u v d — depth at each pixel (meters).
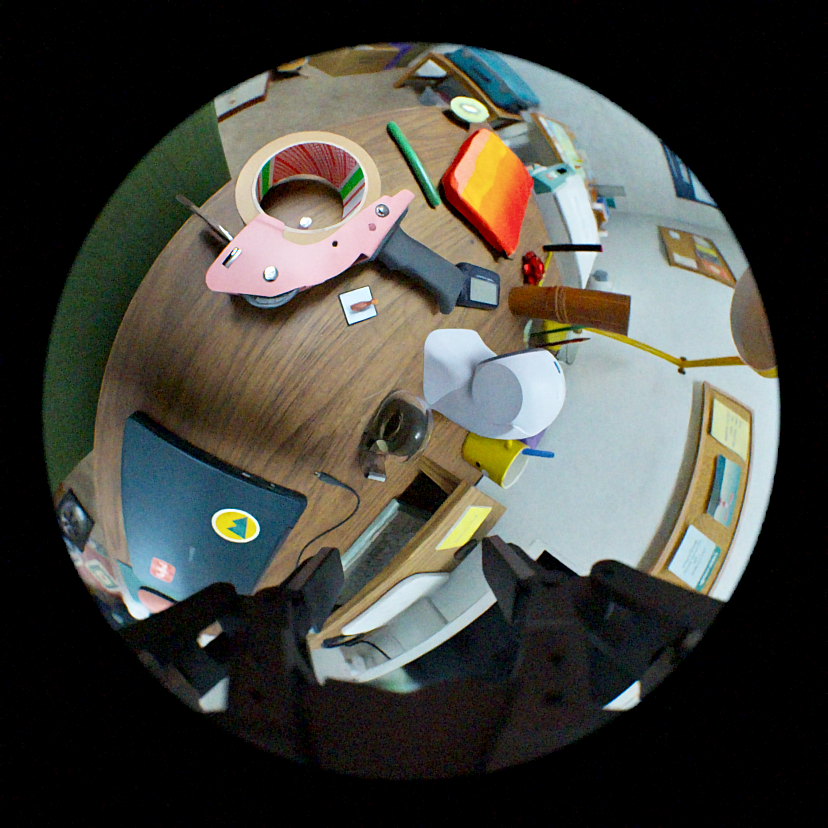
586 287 0.530
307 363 0.179
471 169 0.138
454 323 0.253
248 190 0.054
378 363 0.219
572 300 0.206
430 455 0.319
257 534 0.181
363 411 0.230
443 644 0.183
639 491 0.233
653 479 0.220
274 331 0.152
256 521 0.176
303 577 0.053
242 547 0.173
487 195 0.163
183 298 0.091
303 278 0.104
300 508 0.211
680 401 0.217
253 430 0.169
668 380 0.253
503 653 0.137
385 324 0.207
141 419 0.085
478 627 0.179
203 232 0.076
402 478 0.304
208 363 0.126
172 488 0.112
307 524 0.240
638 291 0.371
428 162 0.140
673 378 0.242
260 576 0.202
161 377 0.099
